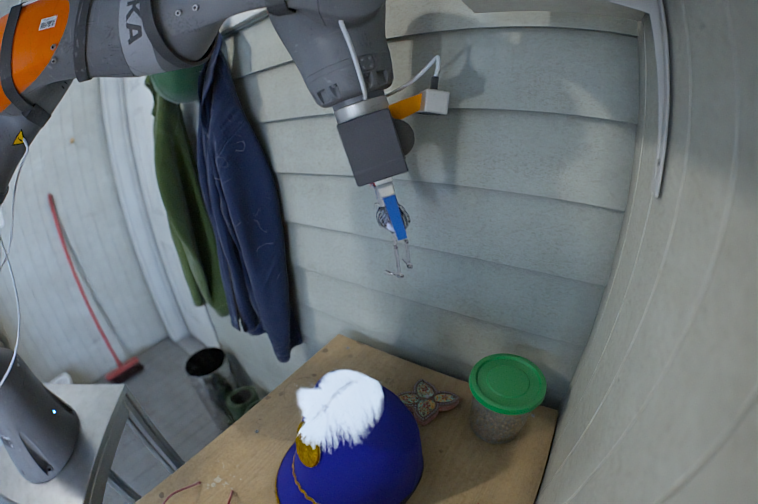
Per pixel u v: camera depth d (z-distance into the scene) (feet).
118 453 3.752
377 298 2.188
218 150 1.936
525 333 1.667
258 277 2.317
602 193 1.159
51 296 4.224
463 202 1.573
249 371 4.259
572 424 1.132
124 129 4.679
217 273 3.015
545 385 1.354
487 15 1.098
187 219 2.527
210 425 4.646
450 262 1.759
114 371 5.129
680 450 0.272
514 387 1.380
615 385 0.740
